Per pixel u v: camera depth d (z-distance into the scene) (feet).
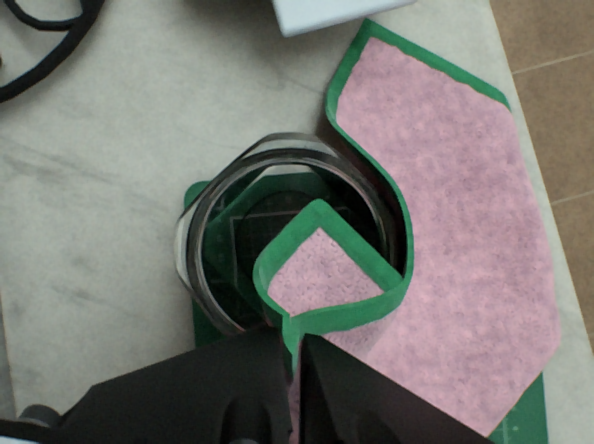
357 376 0.331
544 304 0.747
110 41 0.817
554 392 0.816
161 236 0.810
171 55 0.818
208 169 0.814
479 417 0.739
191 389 0.260
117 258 0.807
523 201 0.766
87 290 0.805
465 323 0.759
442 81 0.819
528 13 3.851
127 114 0.814
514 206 0.770
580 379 0.817
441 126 0.814
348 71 0.813
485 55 0.829
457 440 0.265
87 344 0.803
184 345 0.806
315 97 0.821
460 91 0.818
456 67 0.820
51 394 0.799
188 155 0.814
